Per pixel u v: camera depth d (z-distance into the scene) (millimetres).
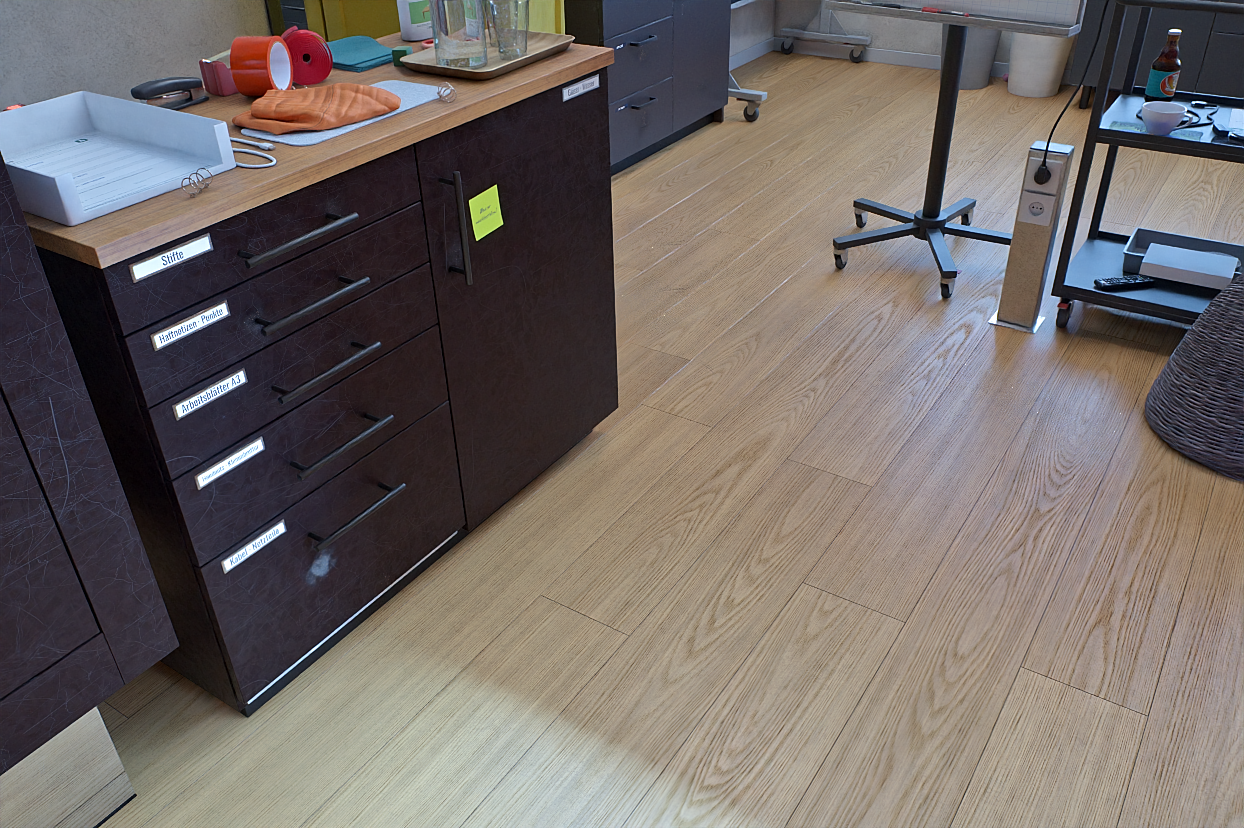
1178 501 2171
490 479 2051
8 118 1485
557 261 2034
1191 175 3813
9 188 1101
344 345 1606
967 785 1590
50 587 1278
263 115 1556
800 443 2398
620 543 2108
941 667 1796
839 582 1989
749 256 3307
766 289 3097
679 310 2995
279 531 1599
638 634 1886
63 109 1547
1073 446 2354
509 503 2233
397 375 1730
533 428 2131
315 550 1682
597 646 1863
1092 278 2820
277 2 2909
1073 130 4303
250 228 1395
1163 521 2117
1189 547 2046
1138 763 1615
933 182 3100
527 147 1852
